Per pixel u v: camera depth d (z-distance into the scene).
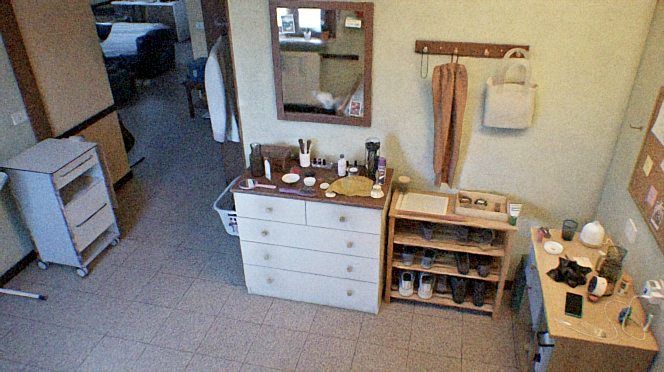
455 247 2.936
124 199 4.460
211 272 3.559
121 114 6.287
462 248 2.926
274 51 2.897
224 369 2.812
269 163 3.059
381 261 3.039
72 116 3.953
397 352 2.904
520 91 2.589
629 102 2.563
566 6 2.440
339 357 2.877
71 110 3.935
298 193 2.827
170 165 5.032
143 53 7.289
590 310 2.139
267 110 3.126
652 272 2.088
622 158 2.582
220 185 4.660
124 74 6.712
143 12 10.016
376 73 2.841
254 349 2.937
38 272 3.577
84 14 3.958
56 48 3.712
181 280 3.486
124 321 3.145
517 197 3.015
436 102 2.759
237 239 3.906
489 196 2.975
